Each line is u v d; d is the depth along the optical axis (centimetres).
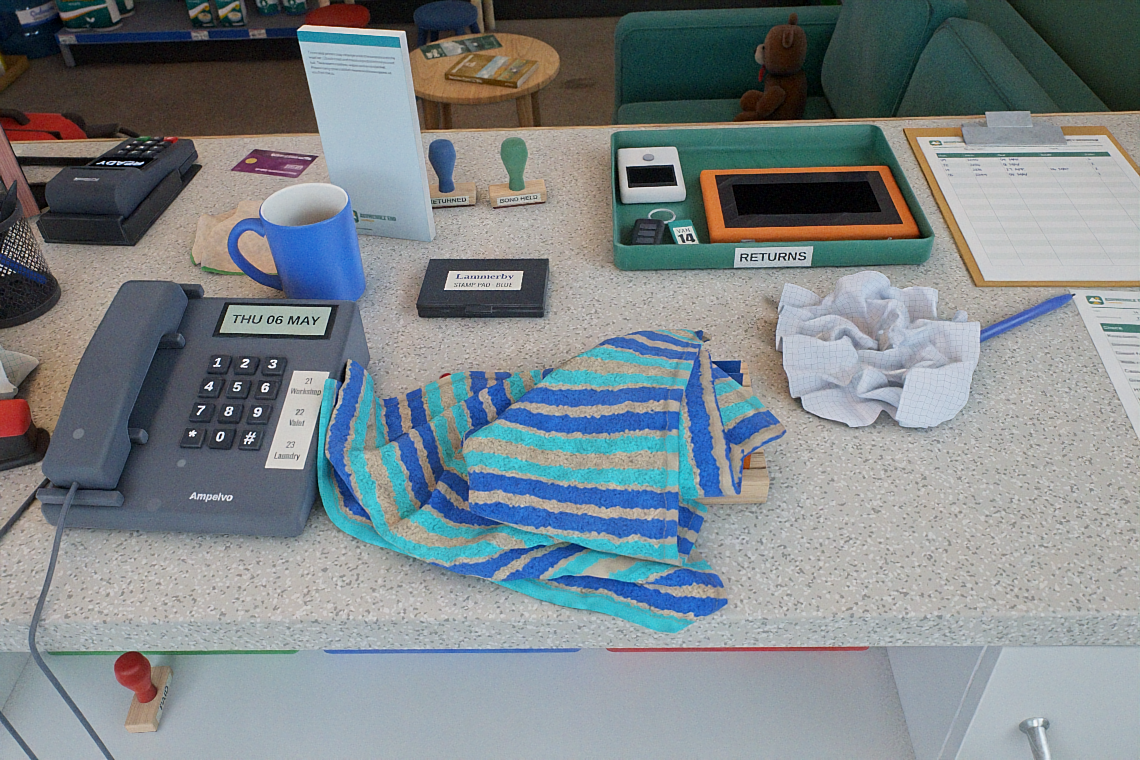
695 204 99.9
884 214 93.7
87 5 360.5
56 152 115.4
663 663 89.3
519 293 86.6
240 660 91.3
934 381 72.5
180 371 73.7
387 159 91.6
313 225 81.6
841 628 61.7
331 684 88.9
